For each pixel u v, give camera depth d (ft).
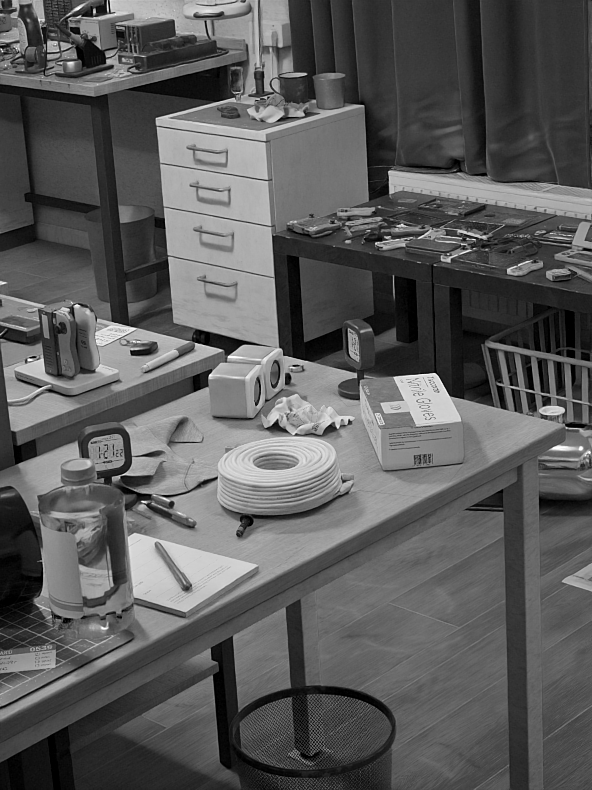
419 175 17.433
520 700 9.532
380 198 17.343
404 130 17.496
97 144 18.017
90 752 11.109
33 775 9.607
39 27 18.902
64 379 9.588
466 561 13.276
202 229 17.238
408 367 17.260
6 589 7.310
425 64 17.180
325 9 17.854
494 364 17.199
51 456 9.080
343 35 17.733
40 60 18.530
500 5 16.388
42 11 21.200
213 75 19.298
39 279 20.755
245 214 16.934
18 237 22.103
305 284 17.251
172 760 10.967
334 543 7.935
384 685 11.659
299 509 8.206
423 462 8.655
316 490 8.204
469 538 13.640
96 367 9.655
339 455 8.873
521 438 8.942
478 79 16.937
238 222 17.029
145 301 19.727
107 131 17.979
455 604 12.652
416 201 17.158
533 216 16.381
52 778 9.855
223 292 17.450
